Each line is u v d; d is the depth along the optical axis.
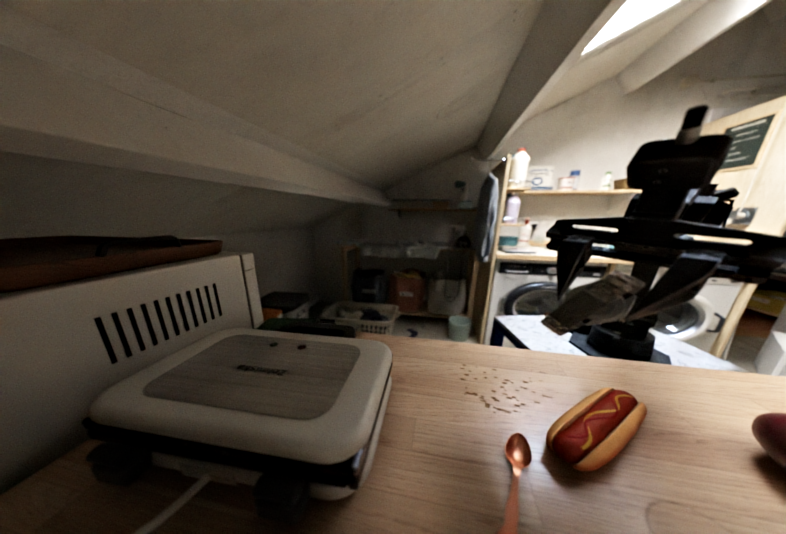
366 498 0.198
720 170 1.472
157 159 0.399
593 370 0.365
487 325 1.673
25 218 0.599
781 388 0.331
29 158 0.450
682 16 1.100
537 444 0.246
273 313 1.411
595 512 0.190
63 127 0.299
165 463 0.202
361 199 1.411
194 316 0.372
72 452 0.233
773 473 0.220
